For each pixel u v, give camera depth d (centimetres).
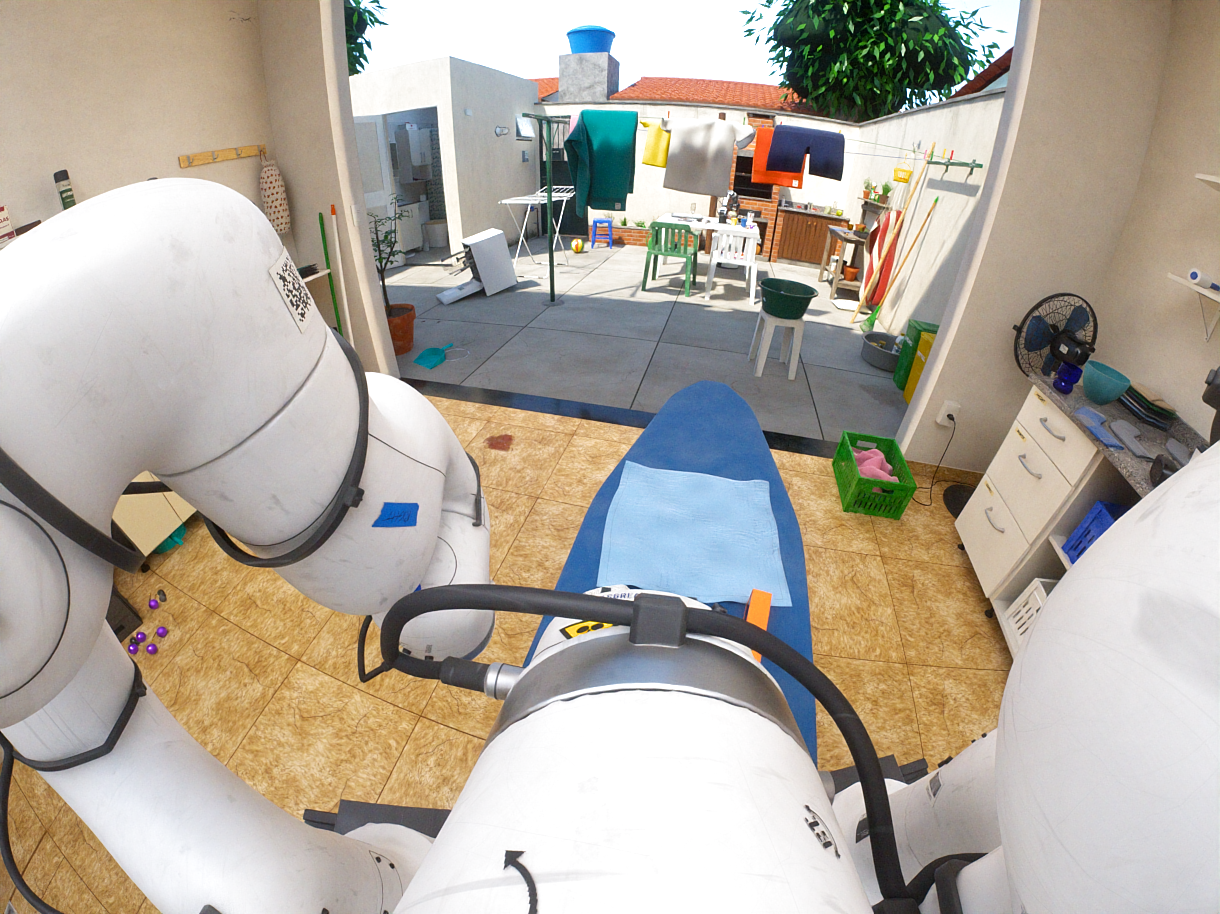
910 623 147.9
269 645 127.3
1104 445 94.9
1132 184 115.5
